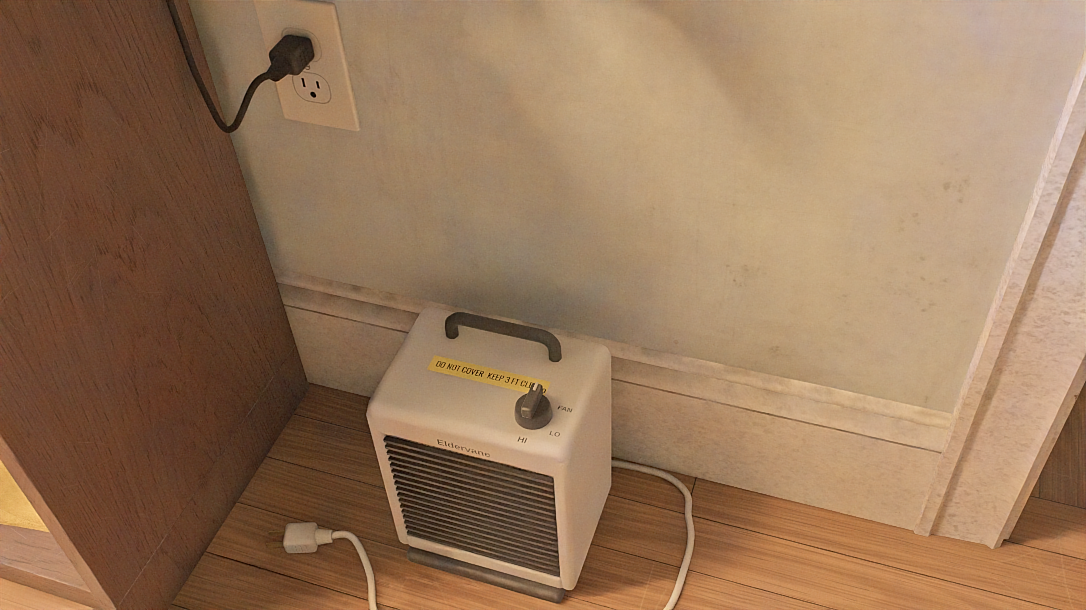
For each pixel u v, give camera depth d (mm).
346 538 988
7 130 657
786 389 904
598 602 930
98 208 750
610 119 775
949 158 706
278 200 960
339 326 1039
